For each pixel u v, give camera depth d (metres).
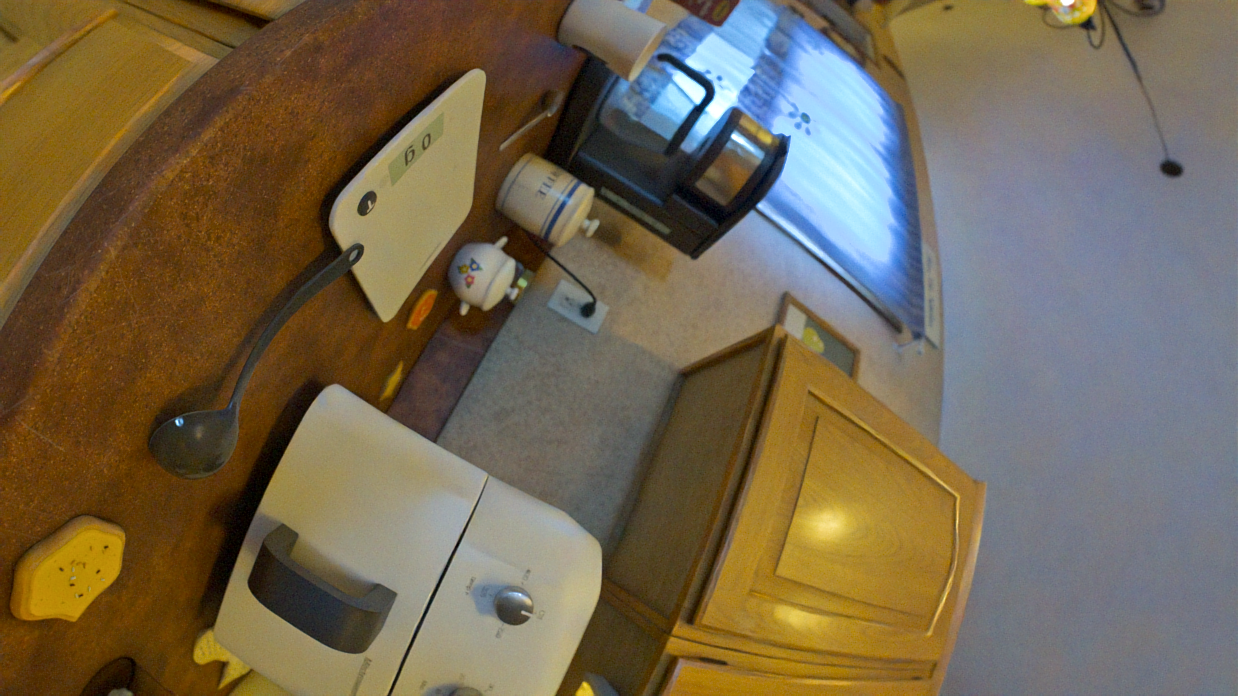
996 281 1.311
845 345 1.096
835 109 1.377
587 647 0.580
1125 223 0.832
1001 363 1.153
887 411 0.634
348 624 0.182
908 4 3.023
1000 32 1.853
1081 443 0.775
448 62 0.239
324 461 0.262
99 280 0.066
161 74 0.090
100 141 0.072
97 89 0.069
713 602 0.427
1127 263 0.799
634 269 0.909
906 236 1.293
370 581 0.249
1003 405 1.078
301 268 0.218
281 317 0.198
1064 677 0.442
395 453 0.289
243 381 0.171
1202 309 0.475
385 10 0.146
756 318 1.006
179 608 0.150
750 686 0.408
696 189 0.674
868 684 0.472
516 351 0.760
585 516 0.720
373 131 0.213
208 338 0.150
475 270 0.552
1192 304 0.515
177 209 0.097
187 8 0.114
